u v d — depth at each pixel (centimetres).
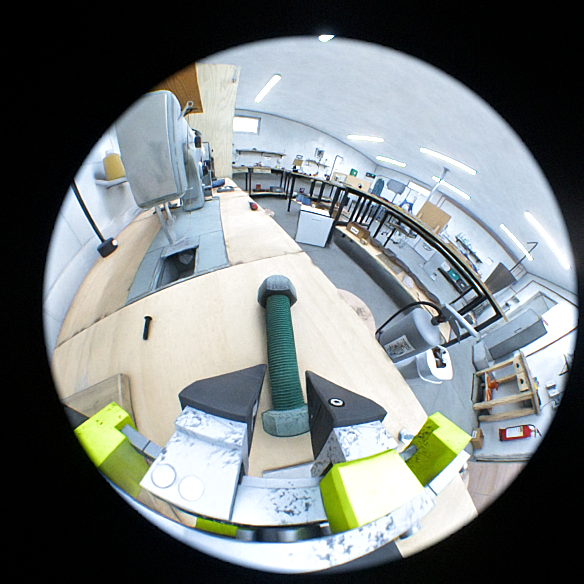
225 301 13.0
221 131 51.6
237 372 5.9
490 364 107.2
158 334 8.5
